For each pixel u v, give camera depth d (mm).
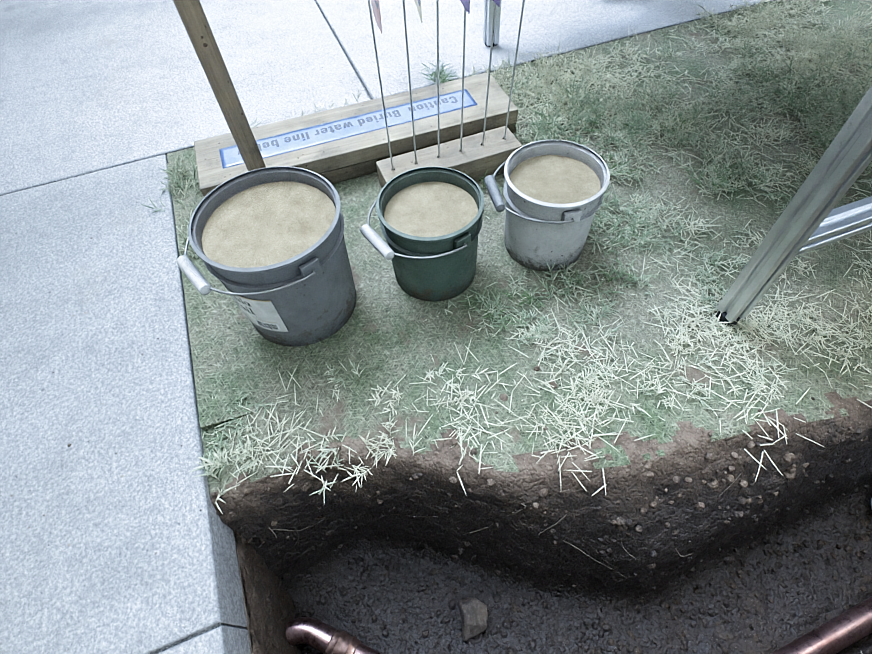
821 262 995
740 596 967
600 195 865
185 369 885
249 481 785
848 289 955
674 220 1076
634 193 1129
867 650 854
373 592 989
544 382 860
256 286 759
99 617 667
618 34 1514
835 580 979
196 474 775
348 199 1150
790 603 961
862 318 916
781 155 1188
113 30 1641
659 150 1174
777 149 1201
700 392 843
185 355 902
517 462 785
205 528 729
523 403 842
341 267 852
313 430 827
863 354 874
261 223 814
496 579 995
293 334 885
